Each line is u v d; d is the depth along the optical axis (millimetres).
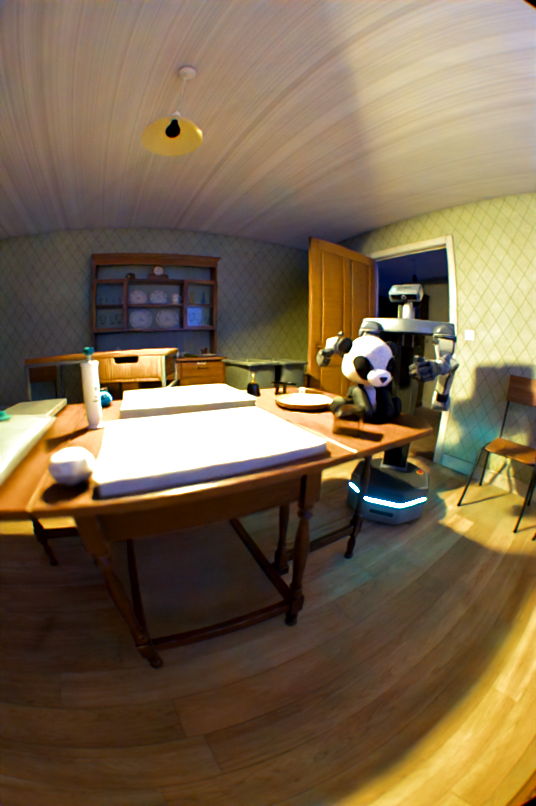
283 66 557
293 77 629
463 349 1835
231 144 1217
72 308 2307
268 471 537
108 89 548
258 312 3272
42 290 2099
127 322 2487
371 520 1442
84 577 906
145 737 293
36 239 1909
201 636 616
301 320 3570
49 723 208
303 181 1676
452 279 1789
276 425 755
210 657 640
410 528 1317
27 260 1925
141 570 1030
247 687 529
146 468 469
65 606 716
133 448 560
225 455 545
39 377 2189
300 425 851
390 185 1534
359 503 1078
